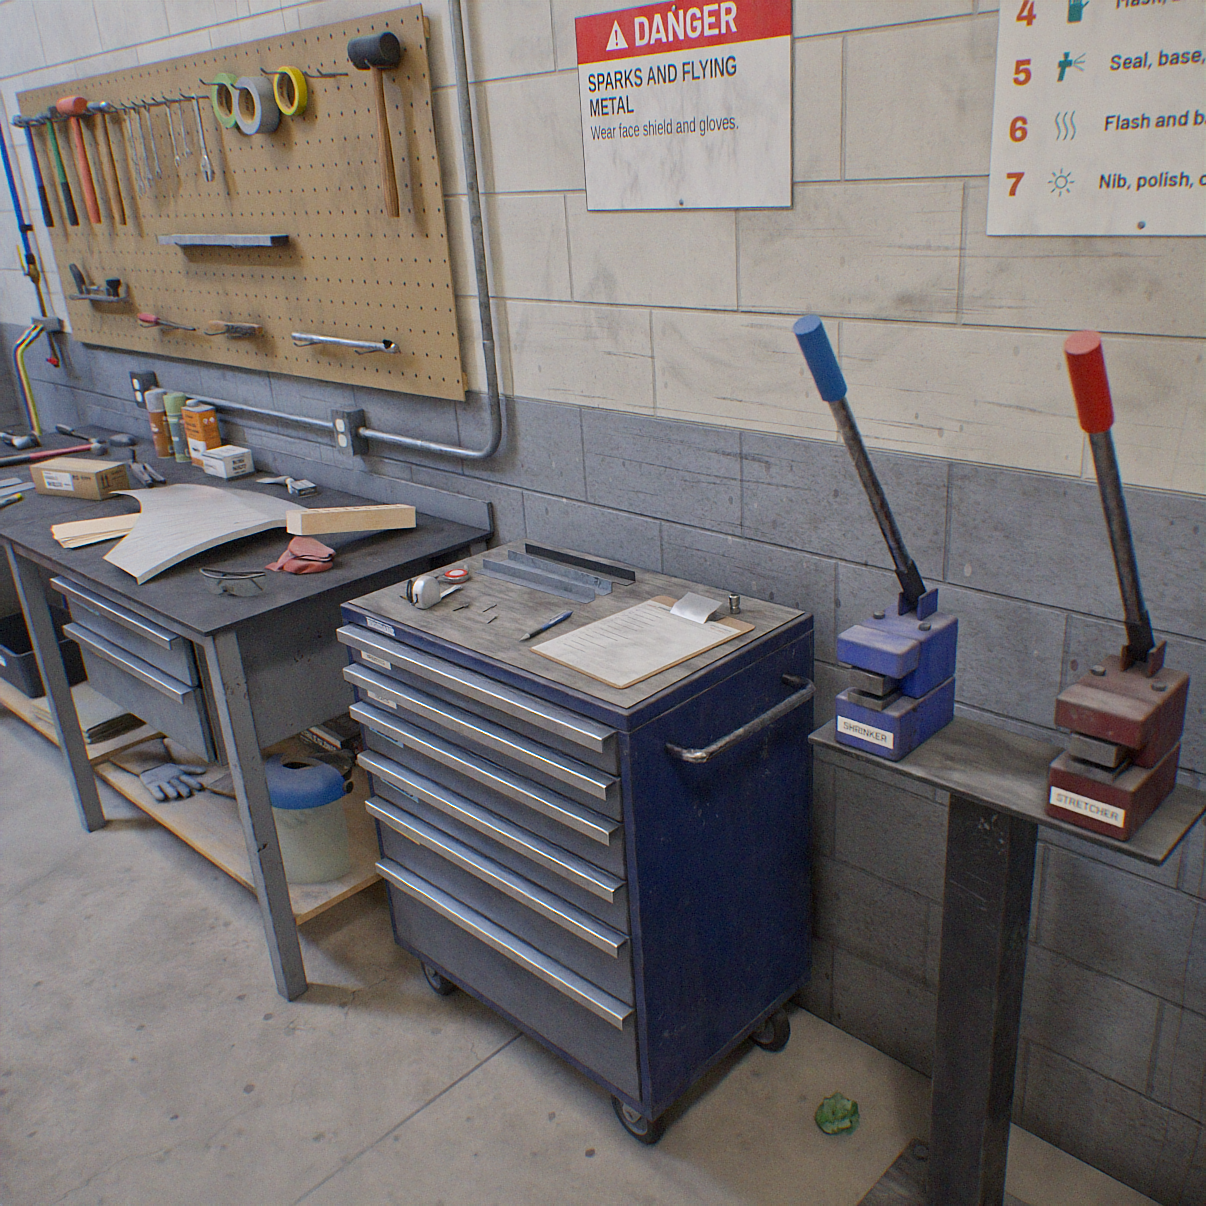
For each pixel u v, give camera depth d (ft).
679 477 7.036
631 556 7.565
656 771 5.606
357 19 7.676
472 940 7.072
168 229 10.423
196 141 9.604
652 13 6.097
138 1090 7.465
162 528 8.437
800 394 6.211
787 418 6.322
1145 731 4.135
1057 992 6.258
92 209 11.020
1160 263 4.740
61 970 8.658
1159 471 5.006
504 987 6.973
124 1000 8.296
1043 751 4.963
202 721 7.779
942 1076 5.507
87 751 10.636
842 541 6.322
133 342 11.687
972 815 4.901
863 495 6.130
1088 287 4.973
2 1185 6.820
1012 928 5.064
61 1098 7.442
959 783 4.764
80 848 10.236
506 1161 6.755
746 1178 6.539
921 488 5.867
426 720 6.625
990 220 5.171
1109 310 4.941
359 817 9.259
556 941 6.385
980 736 5.120
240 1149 6.961
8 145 12.542
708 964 6.355
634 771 5.478
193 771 10.068
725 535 6.919
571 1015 6.522
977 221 5.225
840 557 6.366
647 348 6.887
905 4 5.145
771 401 6.362
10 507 10.019
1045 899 6.123
